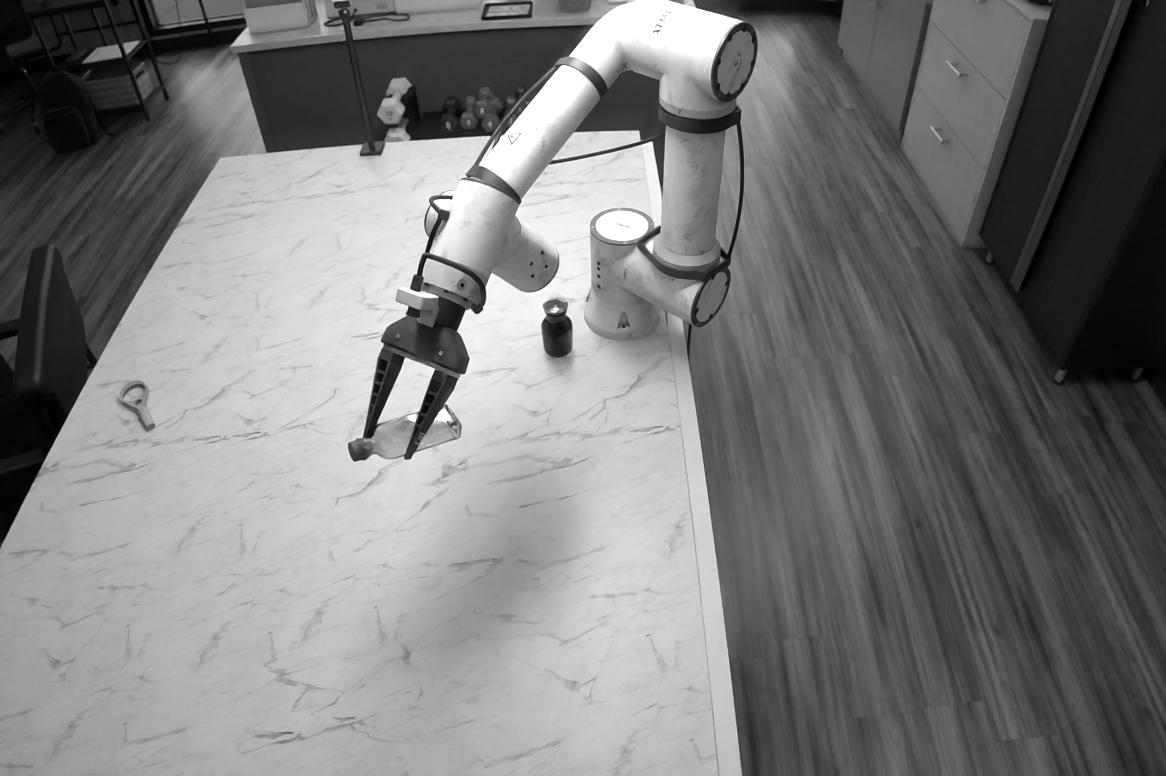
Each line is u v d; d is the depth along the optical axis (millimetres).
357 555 1175
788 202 3186
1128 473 2137
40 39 3688
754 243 2990
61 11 3586
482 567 1155
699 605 1096
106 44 4333
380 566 1160
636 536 1183
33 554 1179
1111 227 2001
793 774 1624
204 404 1412
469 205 904
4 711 984
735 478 2217
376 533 1203
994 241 2717
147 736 967
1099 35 1957
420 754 956
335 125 3080
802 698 1750
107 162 3792
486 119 2766
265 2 2779
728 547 2058
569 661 1045
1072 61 2107
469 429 1346
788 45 4386
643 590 1118
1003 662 1764
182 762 943
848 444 2282
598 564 1152
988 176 2698
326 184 1941
